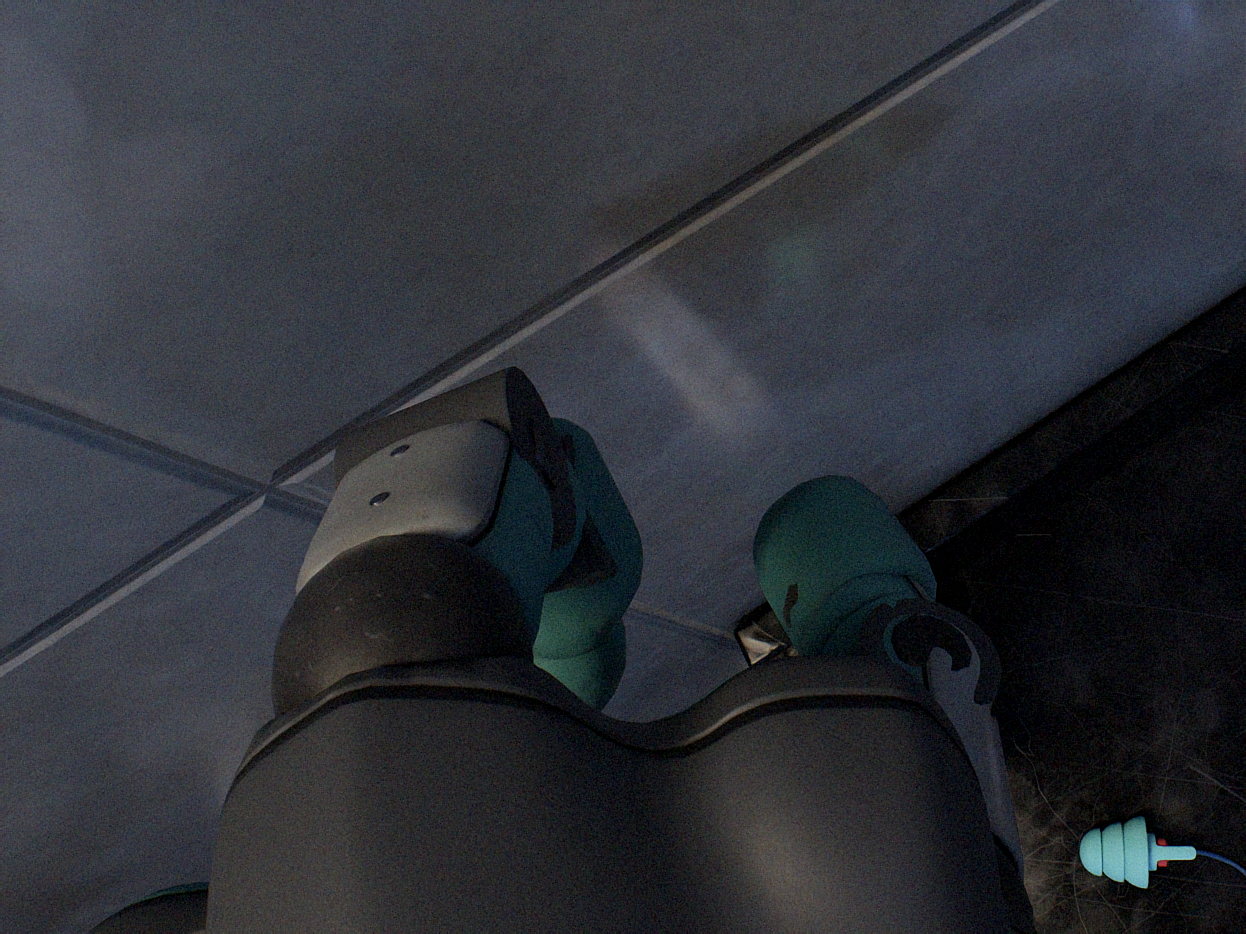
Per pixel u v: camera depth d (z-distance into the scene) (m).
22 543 0.198
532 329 0.237
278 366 0.200
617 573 0.179
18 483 0.185
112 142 0.144
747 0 0.191
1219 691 0.600
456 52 0.165
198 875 0.411
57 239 0.151
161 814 0.341
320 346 0.202
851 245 0.287
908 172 0.272
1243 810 0.581
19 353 0.163
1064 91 0.283
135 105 0.141
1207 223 0.442
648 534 0.377
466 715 0.103
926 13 0.223
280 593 0.269
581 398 0.273
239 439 0.211
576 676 0.181
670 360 0.283
